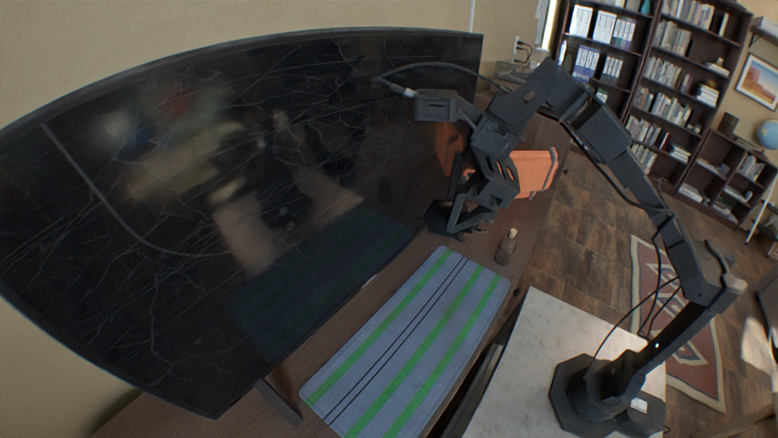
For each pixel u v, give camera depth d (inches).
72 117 3.32
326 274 14.78
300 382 15.33
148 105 4.82
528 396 18.33
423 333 18.52
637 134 80.27
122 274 5.60
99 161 4.25
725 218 64.62
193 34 10.48
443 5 26.38
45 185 3.19
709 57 52.08
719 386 25.70
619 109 87.71
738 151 54.71
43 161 3.01
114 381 12.31
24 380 5.99
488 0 33.85
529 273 51.28
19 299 2.88
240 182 8.23
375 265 19.40
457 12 29.19
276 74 7.51
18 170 2.52
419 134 16.52
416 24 24.63
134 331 6.29
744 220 64.59
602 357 20.23
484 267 23.49
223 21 11.41
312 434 12.80
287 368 15.98
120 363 5.93
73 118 3.35
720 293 6.61
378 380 15.74
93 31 6.24
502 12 39.61
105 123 4.07
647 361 11.74
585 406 15.35
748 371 25.58
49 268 3.61
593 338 21.93
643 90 70.92
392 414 14.03
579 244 57.97
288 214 10.69
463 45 15.96
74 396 9.27
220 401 10.98
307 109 9.19
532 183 28.63
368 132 12.58
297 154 9.77
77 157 3.73
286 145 9.17
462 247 25.58
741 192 62.21
